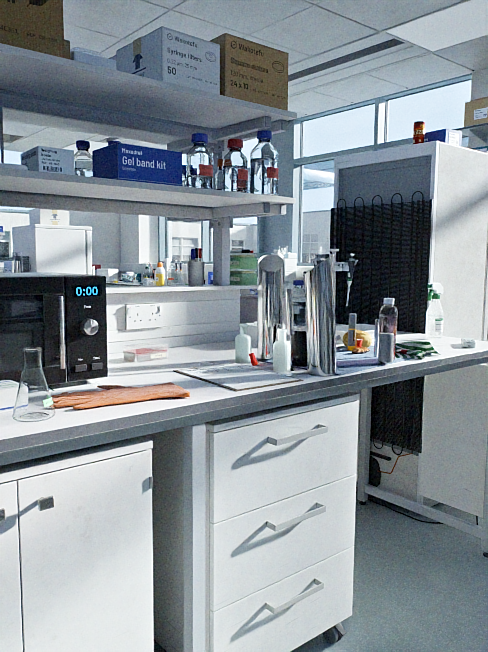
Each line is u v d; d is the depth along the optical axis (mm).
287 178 6735
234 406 1431
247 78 1894
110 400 1293
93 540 1230
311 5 3337
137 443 1280
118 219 9072
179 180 1787
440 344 2286
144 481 1298
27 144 7495
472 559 2385
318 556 1724
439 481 2607
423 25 3614
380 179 2820
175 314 2151
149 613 1340
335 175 3013
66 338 1449
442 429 2578
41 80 1620
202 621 1429
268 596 1603
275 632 1635
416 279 2661
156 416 1253
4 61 1465
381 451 2931
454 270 2745
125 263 8922
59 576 1188
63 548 1188
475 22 3562
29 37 1465
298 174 6589
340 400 1720
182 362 1840
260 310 1867
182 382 1541
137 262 8751
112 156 1676
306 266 6012
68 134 6868
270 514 1578
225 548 1485
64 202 1883
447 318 2745
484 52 4067
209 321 2254
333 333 1625
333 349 1631
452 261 2727
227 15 3486
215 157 2276
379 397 2869
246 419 1488
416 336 2523
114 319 1993
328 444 1706
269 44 3949
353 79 4696
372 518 2757
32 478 1133
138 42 1769
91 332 1462
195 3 3326
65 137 7042
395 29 3680
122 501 1267
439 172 2591
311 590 1662
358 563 2346
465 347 2201
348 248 3004
